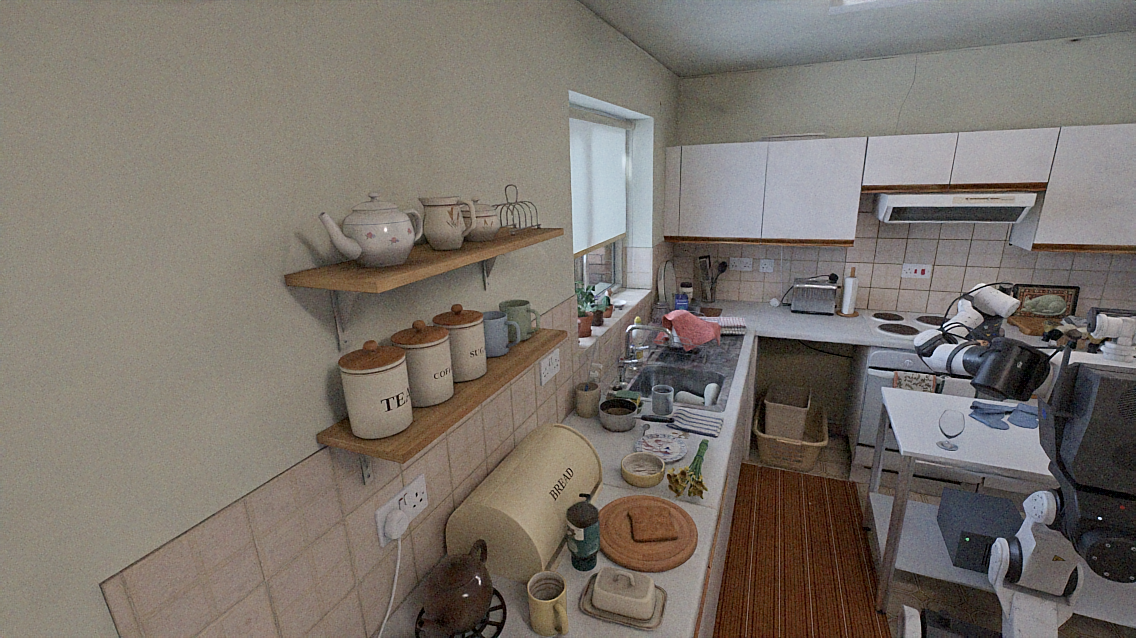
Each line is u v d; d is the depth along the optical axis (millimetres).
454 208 952
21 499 528
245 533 754
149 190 610
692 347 2456
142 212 606
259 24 717
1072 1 1894
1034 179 2446
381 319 987
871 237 3048
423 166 1063
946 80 2711
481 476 1374
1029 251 2771
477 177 1250
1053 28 2291
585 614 1061
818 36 2293
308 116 802
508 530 1113
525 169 1473
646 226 2944
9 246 504
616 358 2464
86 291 563
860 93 2876
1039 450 1816
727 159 2961
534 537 1110
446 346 944
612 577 1082
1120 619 1759
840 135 2970
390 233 782
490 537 1142
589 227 2410
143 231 608
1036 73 2565
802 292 3073
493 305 1371
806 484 2917
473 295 1277
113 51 567
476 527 1151
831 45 2480
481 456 1365
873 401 2730
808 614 2078
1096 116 2523
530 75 1454
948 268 2939
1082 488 1252
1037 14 2053
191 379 673
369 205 784
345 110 867
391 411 827
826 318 3009
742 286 3428
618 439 1742
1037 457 1775
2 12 486
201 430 690
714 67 2938
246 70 706
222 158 686
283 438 808
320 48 811
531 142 1493
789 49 2537
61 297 544
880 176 2689
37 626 548
